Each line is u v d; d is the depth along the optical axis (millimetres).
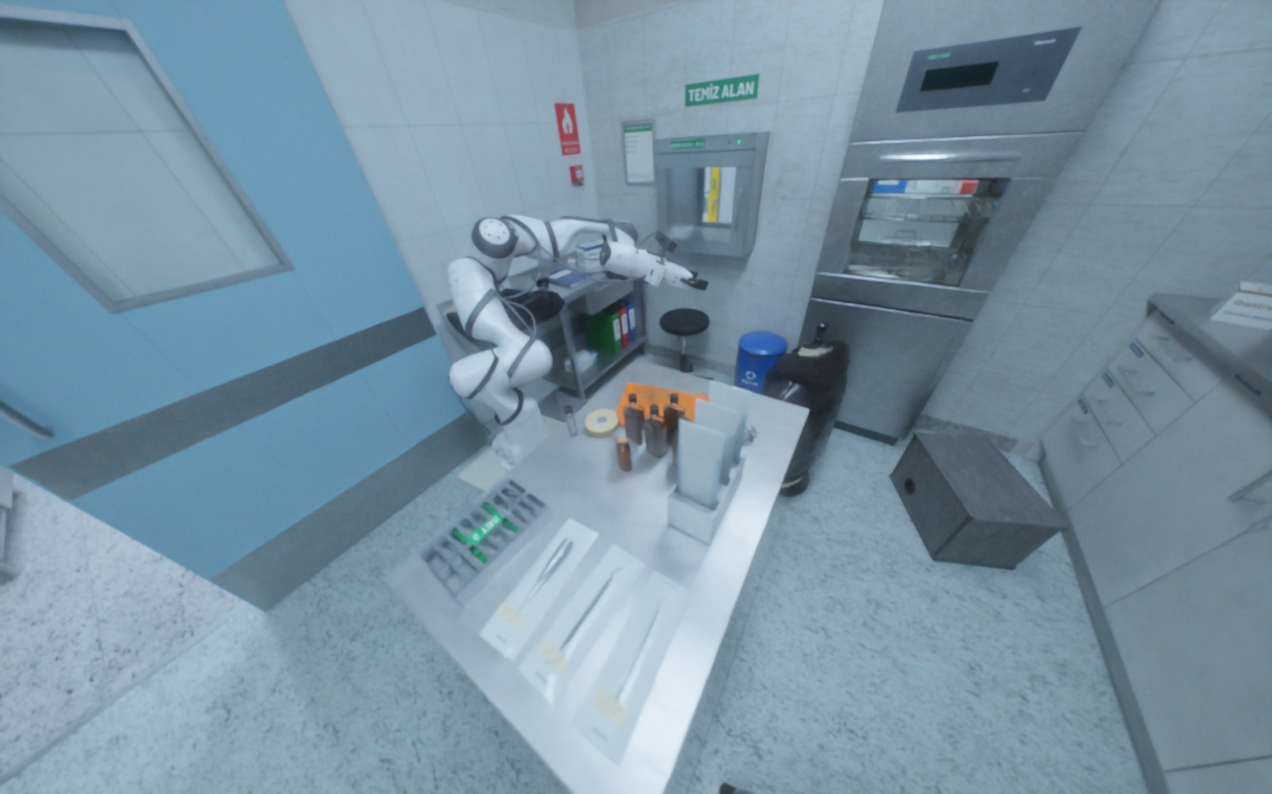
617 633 527
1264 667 756
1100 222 1305
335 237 1284
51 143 839
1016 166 1158
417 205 1526
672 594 566
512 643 524
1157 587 1012
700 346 2638
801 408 919
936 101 1175
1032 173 1147
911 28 1124
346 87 1235
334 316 1349
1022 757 997
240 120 1029
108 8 823
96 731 1169
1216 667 831
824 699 1123
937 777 976
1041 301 1504
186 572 1611
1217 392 1030
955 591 1352
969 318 1439
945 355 1556
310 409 1370
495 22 1577
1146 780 944
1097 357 1502
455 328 1692
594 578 594
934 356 1580
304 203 1191
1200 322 1125
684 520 629
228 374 1157
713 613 541
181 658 1328
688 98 1813
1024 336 1595
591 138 2224
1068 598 1310
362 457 1583
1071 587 1339
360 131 1300
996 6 1019
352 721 1150
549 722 451
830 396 1374
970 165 1212
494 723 1124
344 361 1418
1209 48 1027
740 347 2144
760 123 1706
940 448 1523
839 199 1463
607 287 2101
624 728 441
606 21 1829
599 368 2451
